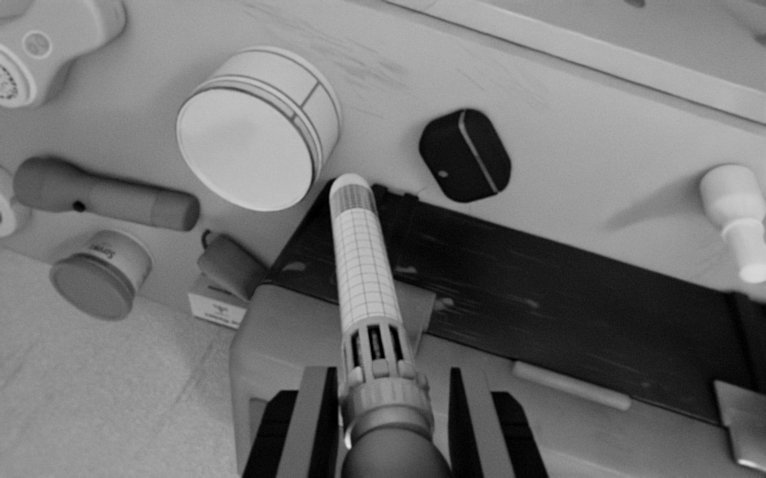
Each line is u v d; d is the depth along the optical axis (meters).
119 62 0.417
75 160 0.508
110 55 0.414
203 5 0.365
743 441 0.306
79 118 0.469
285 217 0.483
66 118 0.474
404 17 0.337
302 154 0.351
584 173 0.372
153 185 0.502
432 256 0.382
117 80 0.429
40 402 0.545
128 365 0.588
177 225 0.478
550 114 0.350
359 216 0.183
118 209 0.480
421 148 0.366
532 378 0.318
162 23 0.383
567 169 0.374
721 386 0.331
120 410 0.554
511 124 0.362
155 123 0.449
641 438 0.305
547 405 0.311
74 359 0.581
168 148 0.465
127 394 0.567
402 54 0.350
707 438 0.311
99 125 0.469
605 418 0.310
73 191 0.484
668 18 0.375
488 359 0.326
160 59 0.404
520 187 0.394
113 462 0.520
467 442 0.095
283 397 0.114
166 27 0.384
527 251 0.402
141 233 0.558
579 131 0.352
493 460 0.091
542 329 0.349
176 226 0.479
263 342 0.314
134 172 0.497
